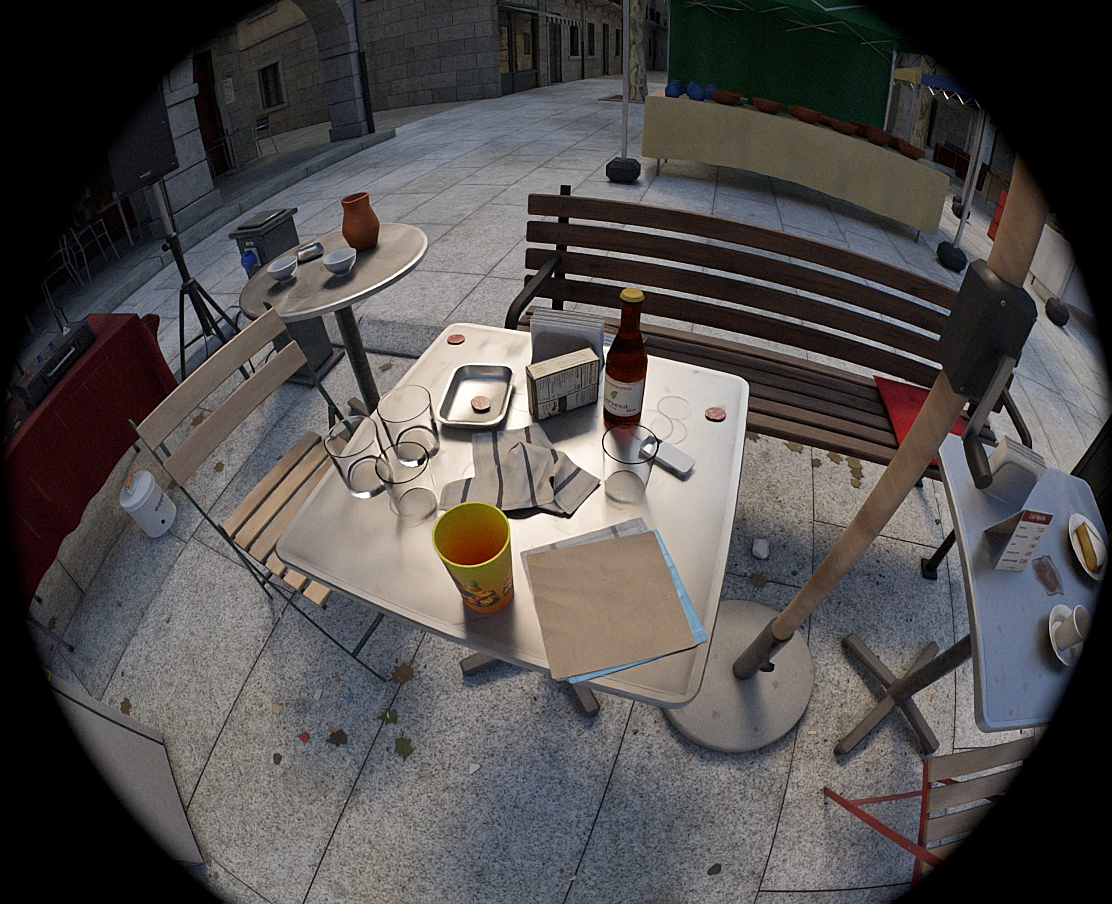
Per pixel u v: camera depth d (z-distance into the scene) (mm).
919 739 965
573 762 1054
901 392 1208
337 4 3853
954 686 1048
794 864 801
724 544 627
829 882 739
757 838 871
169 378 1409
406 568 611
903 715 1028
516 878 841
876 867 731
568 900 799
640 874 840
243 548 946
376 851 864
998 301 299
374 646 1259
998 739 878
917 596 1280
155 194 1273
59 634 1112
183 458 759
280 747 1028
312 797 944
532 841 911
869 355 1237
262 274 1270
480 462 726
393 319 2172
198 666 1155
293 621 1295
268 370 911
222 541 1478
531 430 759
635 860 867
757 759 1020
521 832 928
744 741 1012
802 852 820
